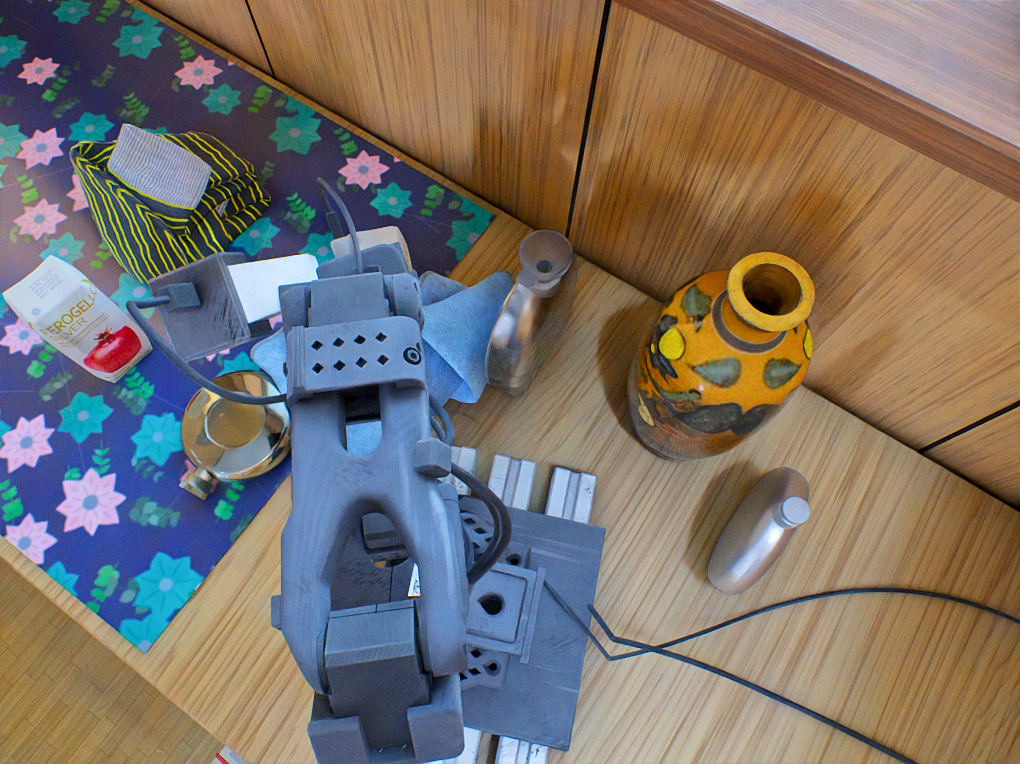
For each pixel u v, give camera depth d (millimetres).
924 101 291
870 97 301
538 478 521
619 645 481
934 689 473
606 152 474
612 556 502
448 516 253
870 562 503
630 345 561
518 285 447
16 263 578
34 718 1119
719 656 479
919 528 512
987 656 481
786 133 378
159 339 295
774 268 364
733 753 458
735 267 360
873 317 452
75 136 624
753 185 421
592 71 423
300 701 465
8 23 671
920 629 487
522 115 495
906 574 500
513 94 482
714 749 458
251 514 507
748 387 385
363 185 610
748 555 423
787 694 471
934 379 465
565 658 443
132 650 475
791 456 530
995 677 476
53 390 539
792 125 371
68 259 580
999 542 509
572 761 455
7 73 649
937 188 351
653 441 484
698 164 434
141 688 1138
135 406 535
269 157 619
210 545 499
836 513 515
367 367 269
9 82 645
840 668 477
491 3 426
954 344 429
